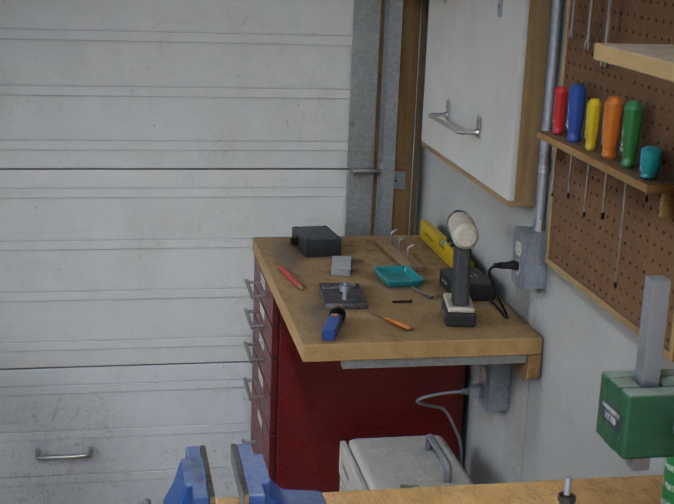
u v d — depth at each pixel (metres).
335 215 3.176
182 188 3.077
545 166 2.290
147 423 3.235
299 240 2.883
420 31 3.134
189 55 2.992
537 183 2.368
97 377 3.173
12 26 2.894
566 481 1.436
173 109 3.020
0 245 3.028
